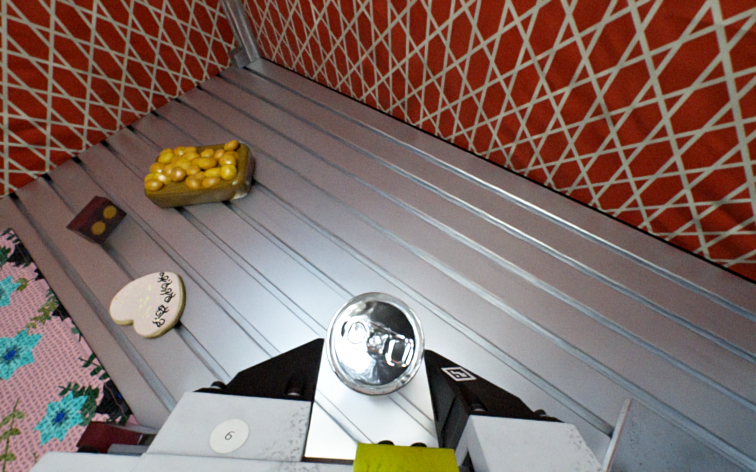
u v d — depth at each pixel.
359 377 0.151
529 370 0.310
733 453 0.275
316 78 0.593
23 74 0.429
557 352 0.316
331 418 0.296
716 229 0.333
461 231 0.400
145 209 0.448
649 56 0.270
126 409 0.307
